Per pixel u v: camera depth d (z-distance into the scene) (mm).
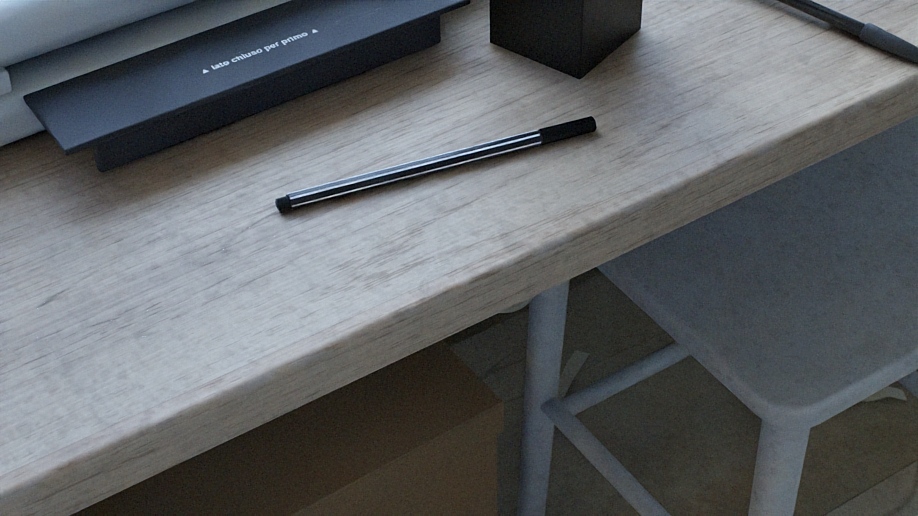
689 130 807
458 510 1390
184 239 752
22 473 646
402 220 759
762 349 1094
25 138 814
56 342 702
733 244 1175
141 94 789
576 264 762
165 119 786
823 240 1177
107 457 657
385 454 1289
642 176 780
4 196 779
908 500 1562
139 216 766
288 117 822
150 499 1259
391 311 713
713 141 800
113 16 804
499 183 779
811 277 1147
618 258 1167
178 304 719
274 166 792
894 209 1201
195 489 1266
